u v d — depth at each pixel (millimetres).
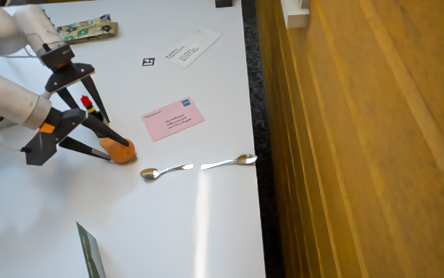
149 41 1174
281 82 1240
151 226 736
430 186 297
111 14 1307
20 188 827
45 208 786
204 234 715
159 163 841
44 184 829
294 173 1030
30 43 761
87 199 792
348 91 517
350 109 500
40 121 670
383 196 403
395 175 363
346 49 507
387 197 398
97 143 899
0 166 876
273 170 1736
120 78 1060
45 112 672
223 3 1259
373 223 428
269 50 1625
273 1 1415
